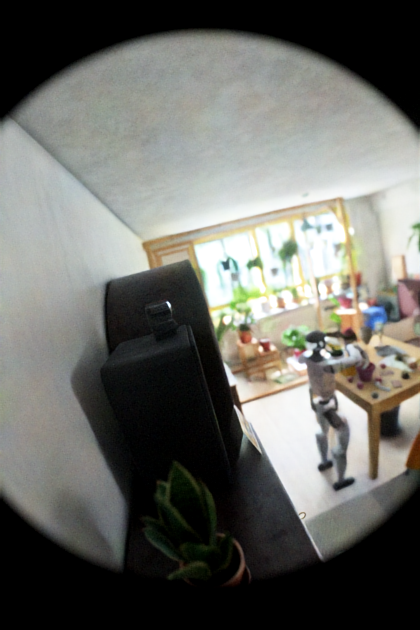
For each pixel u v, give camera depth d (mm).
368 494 1579
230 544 322
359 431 2230
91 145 832
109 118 711
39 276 578
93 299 926
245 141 1145
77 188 1050
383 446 1959
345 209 4410
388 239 4359
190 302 996
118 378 584
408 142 1499
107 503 567
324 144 1384
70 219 883
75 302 757
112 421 778
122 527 588
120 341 941
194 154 1161
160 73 574
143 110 722
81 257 910
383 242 4503
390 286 4628
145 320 970
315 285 4176
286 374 3603
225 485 673
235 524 558
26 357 452
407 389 1581
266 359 4404
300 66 634
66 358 609
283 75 679
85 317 805
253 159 1417
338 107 939
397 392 1574
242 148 1222
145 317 976
